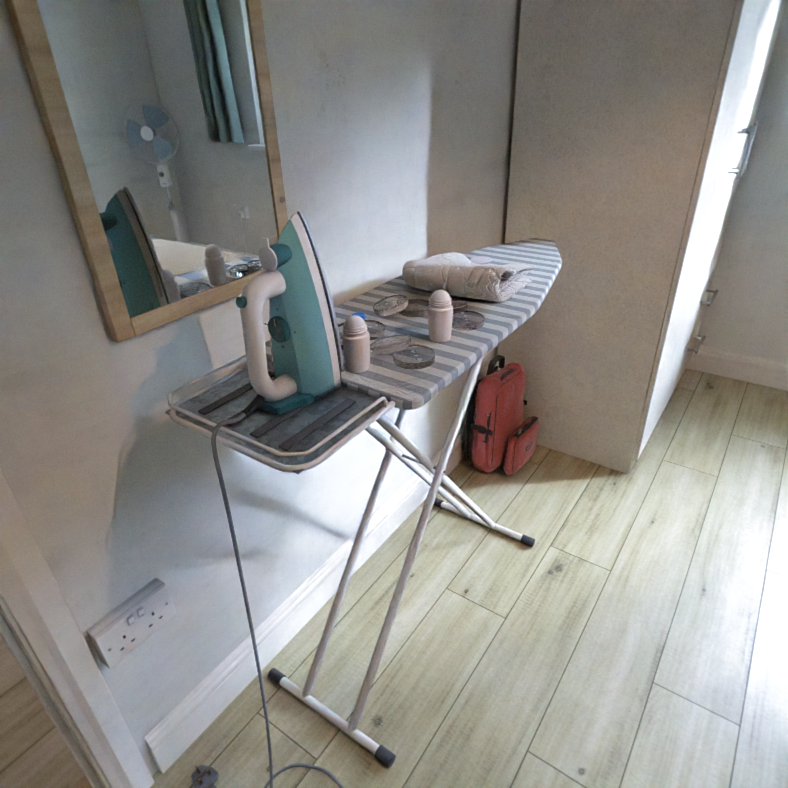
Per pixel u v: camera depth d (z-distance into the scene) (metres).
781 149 2.221
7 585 0.850
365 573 1.721
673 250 1.673
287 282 0.819
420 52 1.335
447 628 1.544
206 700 1.302
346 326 0.933
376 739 1.295
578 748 1.264
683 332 2.163
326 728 1.320
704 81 1.457
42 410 0.832
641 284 1.768
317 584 1.565
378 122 1.278
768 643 1.473
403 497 1.862
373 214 1.353
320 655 1.366
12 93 0.698
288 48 1.020
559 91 1.663
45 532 0.887
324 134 1.151
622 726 1.302
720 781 1.197
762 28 1.716
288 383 0.885
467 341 1.066
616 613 1.568
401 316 1.183
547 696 1.369
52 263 0.789
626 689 1.378
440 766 1.241
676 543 1.786
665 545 1.780
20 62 0.696
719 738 1.272
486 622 1.556
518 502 1.977
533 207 1.859
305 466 0.760
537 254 1.533
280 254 0.795
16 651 0.941
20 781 1.242
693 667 1.422
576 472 2.110
